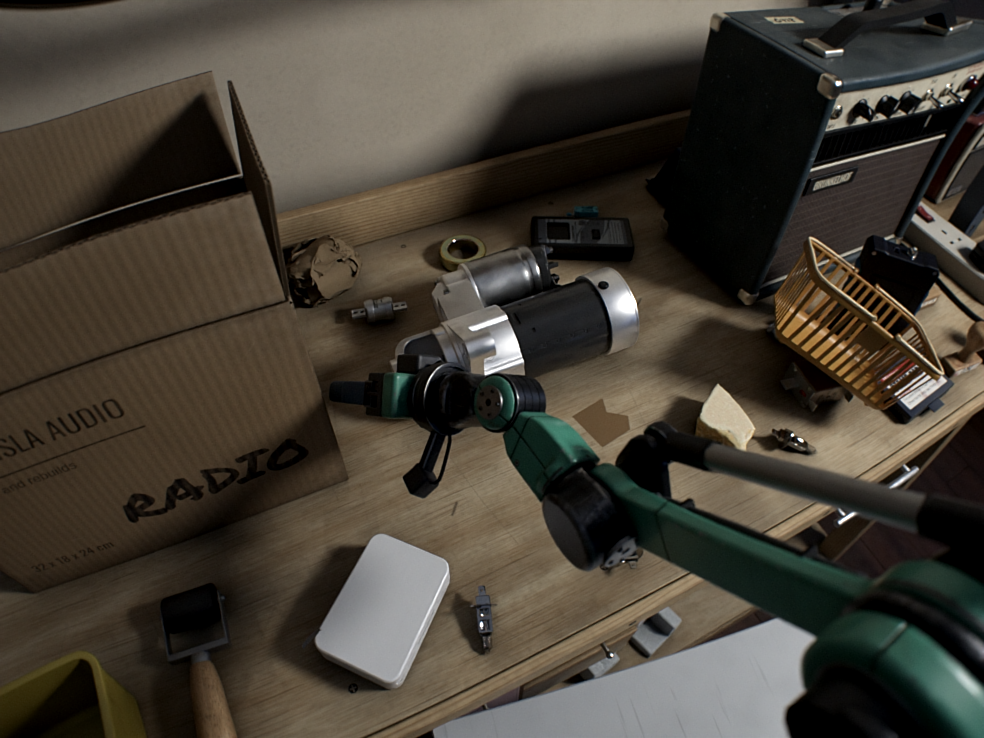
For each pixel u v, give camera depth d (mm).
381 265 810
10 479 409
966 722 157
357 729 455
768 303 764
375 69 715
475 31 735
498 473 603
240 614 512
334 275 732
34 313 331
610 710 523
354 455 616
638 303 763
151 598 518
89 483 449
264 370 448
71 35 537
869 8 670
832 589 225
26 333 337
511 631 506
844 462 612
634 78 890
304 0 623
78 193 462
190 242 348
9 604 504
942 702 158
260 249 373
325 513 575
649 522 333
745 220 698
